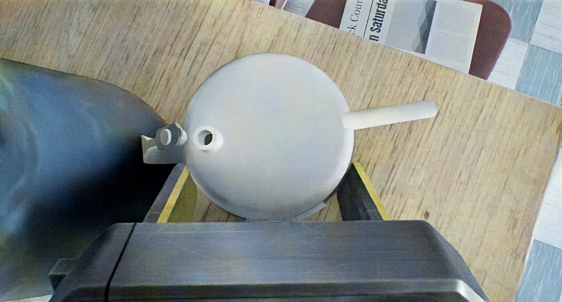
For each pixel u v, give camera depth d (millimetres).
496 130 249
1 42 279
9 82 106
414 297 82
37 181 104
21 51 277
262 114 144
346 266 87
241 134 143
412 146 250
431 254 91
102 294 80
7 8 283
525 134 248
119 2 279
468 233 240
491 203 242
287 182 139
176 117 262
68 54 274
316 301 81
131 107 169
